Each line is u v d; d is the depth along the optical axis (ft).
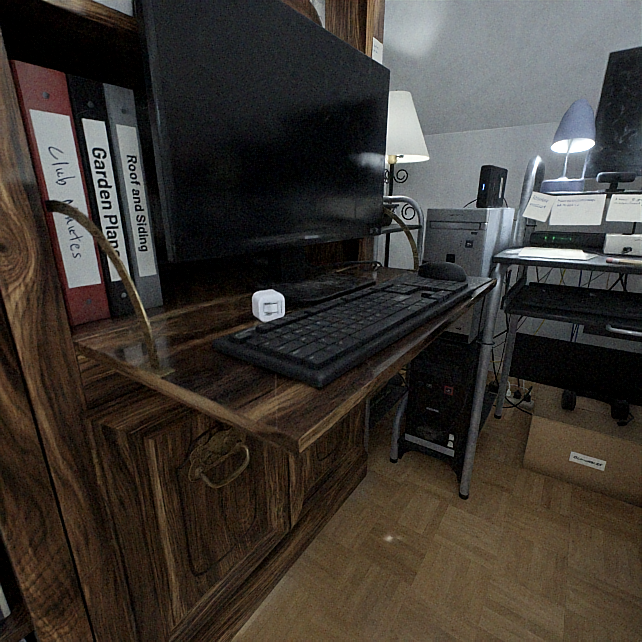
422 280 2.201
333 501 3.482
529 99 5.099
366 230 2.687
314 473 3.035
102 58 1.624
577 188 3.497
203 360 1.243
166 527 1.861
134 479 1.652
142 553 1.761
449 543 3.258
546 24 4.271
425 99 5.670
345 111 2.219
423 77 5.369
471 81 5.167
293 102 1.860
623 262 2.633
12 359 1.261
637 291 5.218
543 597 2.821
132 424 1.594
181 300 2.003
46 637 1.532
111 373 1.551
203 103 1.467
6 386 1.261
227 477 2.014
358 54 2.219
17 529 1.370
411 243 2.896
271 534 2.677
